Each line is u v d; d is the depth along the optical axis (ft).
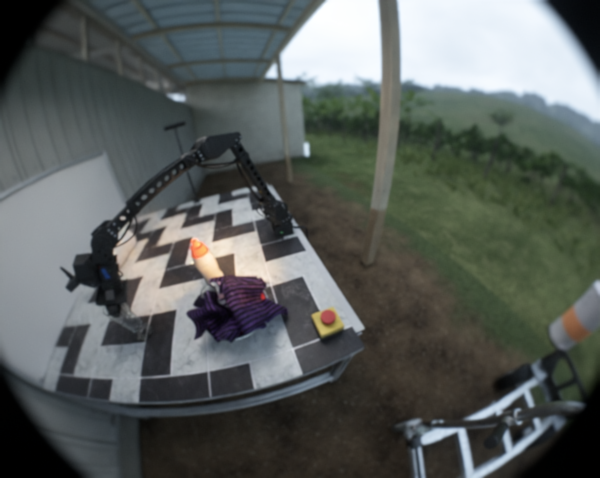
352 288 4.539
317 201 9.089
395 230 6.559
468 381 1.974
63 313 1.172
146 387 0.908
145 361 1.117
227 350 1.344
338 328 1.349
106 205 2.820
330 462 1.398
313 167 14.828
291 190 10.599
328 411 2.186
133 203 1.068
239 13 3.789
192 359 1.232
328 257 5.626
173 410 1.603
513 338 2.227
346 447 1.596
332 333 1.370
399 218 7.271
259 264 2.299
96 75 1.983
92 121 2.289
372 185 10.673
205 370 1.162
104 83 2.394
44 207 1.144
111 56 4.868
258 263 2.316
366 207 8.262
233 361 1.259
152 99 5.610
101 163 2.654
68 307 1.308
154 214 3.994
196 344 1.365
